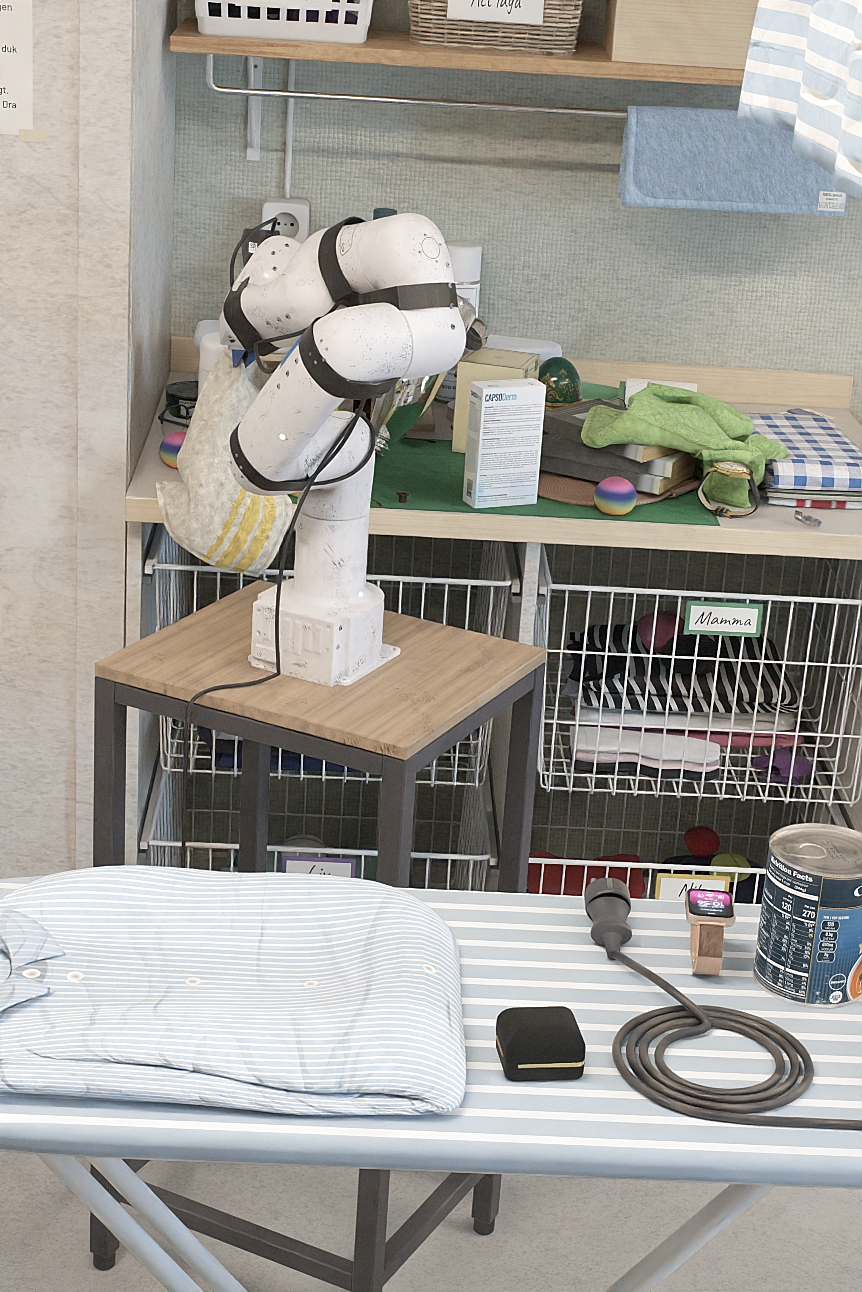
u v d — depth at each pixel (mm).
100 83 2567
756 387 3290
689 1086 1574
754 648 3235
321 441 2383
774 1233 2904
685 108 2959
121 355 2681
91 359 2682
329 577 2455
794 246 3236
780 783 2962
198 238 3216
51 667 2832
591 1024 1655
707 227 3224
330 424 2402
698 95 3157
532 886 3306
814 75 1423
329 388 2225
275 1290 2733
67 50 2561
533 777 2643
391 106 3154
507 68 2901
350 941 1708
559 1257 2829
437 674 2498
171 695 2430
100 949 1692
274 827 3554
